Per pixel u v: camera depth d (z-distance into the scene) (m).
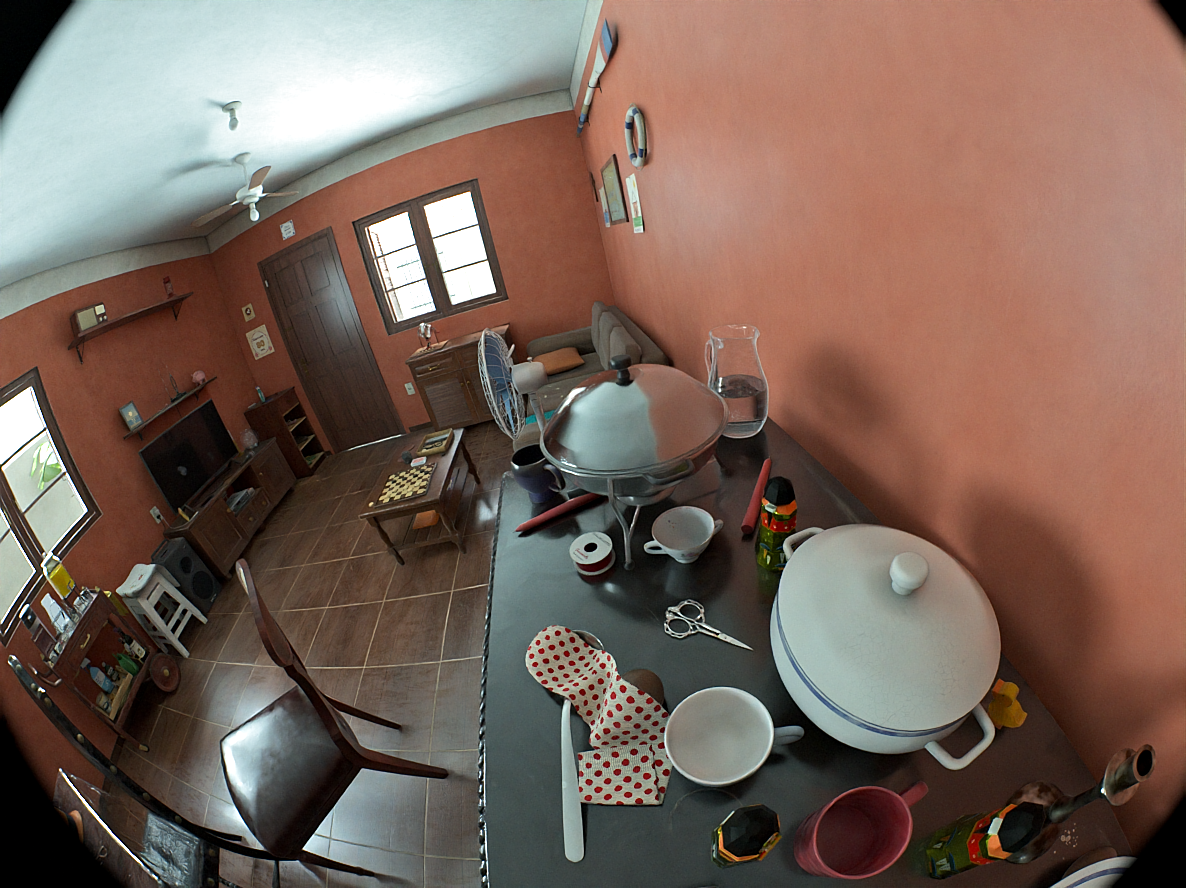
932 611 0.240
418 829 0.761
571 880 0.207
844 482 0.747
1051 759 0.139
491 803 0.287
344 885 0.485
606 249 3.190
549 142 2.841
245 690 1.191
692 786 0.286
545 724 0.375
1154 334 0.125
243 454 2.712
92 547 0.967
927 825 0.165
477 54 1.693
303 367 3.228
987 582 0.381
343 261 2.921
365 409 3.547
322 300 3.019
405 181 2.753
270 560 2.171
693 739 0.325
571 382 2.817
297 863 0.496
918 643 0.226
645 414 0.529
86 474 1.044
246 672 1.295
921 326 0.453
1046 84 0.135
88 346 1.120
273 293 2.864
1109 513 0.193
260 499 2.557
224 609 1.714
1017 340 0.301
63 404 0.883
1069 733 0.172
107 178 0.652
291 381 3.256
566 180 3.010
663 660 0.432
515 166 2.885
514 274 3.287
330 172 2.547
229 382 2.764
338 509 2.667
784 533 0.486
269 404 2.929
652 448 0.511
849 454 0.711
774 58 0.509
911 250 0.427
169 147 0.909
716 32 0.621
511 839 0.249
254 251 2.643
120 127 0.475
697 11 0.637
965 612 0.232
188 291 2.225
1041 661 0.261
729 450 0.803
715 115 0.800
